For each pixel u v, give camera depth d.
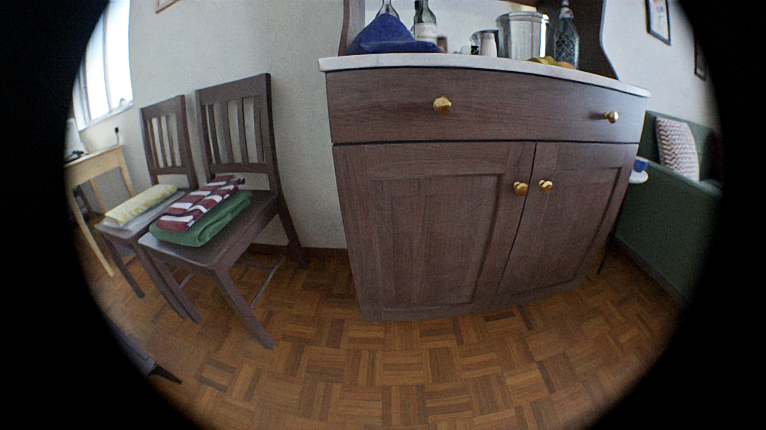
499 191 0.469
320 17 0.669
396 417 0.368
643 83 0.714
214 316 0.616
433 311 0.622
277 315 0.691
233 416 0.283
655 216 0.529
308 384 0.449
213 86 0.685
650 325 0.384
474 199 0.471
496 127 0.413
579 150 0.430
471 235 0.508
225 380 0.387
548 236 0.522
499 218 0.491
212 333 0.540
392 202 0.471
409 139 0.421
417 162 0.438
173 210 0.448
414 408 0.393
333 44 0.709
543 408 0.310
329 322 0.691
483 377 0.461
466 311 0.631
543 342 0.525
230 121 0.797
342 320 0.704
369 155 0.432
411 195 0.465
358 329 0.669
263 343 0.528
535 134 0.417
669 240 0.440
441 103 0.366
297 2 0.642
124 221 0.445
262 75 0.664
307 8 0.653
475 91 0.388
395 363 0.541
